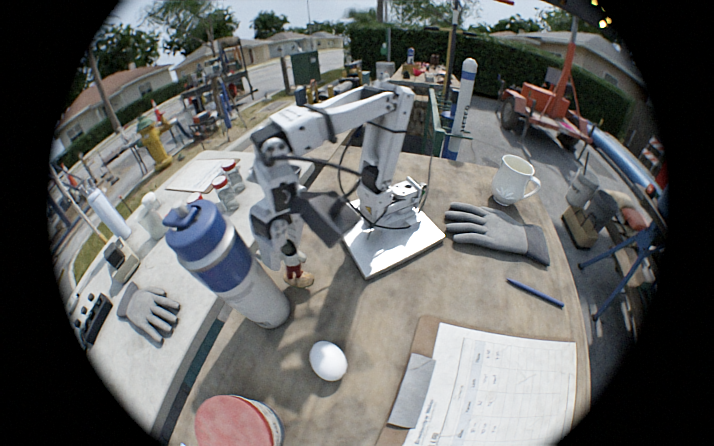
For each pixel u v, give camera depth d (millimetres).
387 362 233
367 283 327
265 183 169
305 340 258
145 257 413
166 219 135
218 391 185
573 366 158
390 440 150
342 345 254
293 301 304
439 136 680
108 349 194
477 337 240
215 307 354
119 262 328
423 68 2375
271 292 235
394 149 259
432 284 318
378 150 292
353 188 164
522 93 2748
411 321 275
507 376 187
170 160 2108
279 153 165
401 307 293
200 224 138
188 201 433
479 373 200
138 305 282
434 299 298
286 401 191
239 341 248
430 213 438
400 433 157
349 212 193
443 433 148
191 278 383
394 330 267
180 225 133
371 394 201
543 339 211
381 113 212
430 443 140
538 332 224
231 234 166
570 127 2098
